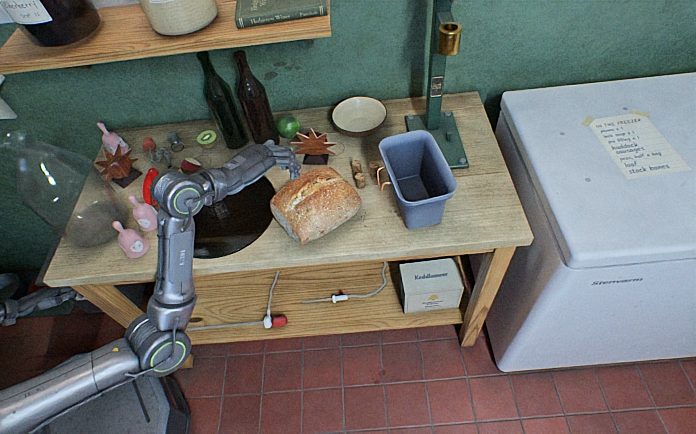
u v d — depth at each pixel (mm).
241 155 839
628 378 1488
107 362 767
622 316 1135
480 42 1181
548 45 1198
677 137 1028
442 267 1466
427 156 1021
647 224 888
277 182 1151
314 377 1590
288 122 1189
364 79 1260
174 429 1352
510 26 1146
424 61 1221
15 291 1864
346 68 1227
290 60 1197
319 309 1585
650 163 985
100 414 1325
